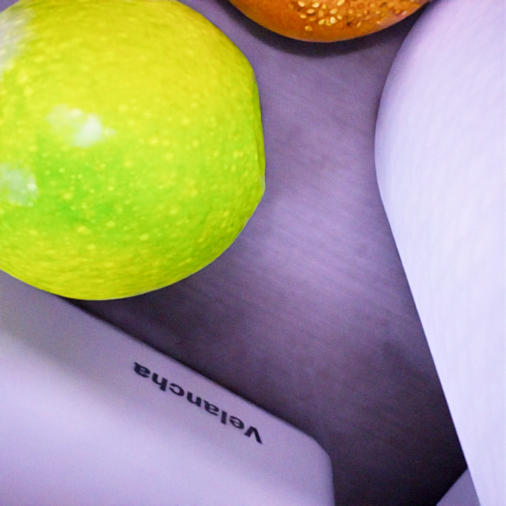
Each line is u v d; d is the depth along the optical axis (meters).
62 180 0.170
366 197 0.253
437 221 0.151
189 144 0.175
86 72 0.170
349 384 0.281
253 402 0.286
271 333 0.274
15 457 0.222
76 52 0.171
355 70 0.237
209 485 0.226
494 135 0.136
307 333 0.273
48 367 0.219
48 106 0.169
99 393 0.222
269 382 0.282
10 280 0.239
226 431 0.240
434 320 0.149
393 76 0.228
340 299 0.268
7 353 0.215
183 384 0.247
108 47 0.173
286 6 0.204
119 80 0.170
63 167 0.169
